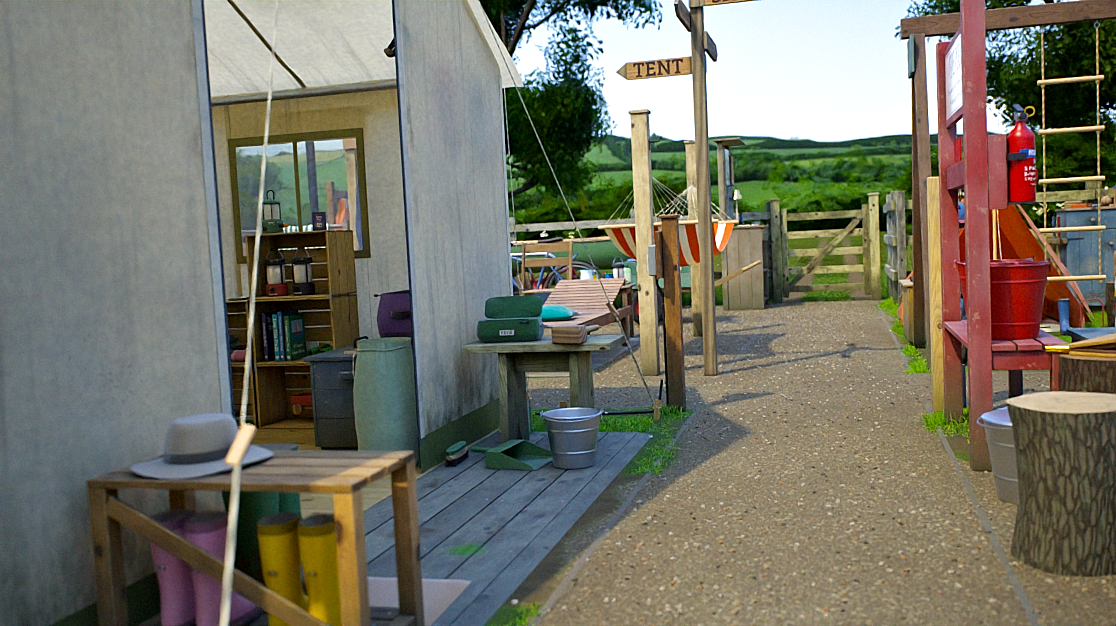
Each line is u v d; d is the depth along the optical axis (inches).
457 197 171.45
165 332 96.49
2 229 77.70
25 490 79.55
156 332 95.47
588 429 150.66
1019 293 140.72
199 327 101.84
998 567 100.91
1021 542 102.27
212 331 103.76
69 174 84.67
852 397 204.70
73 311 84.94
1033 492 100.25
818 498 129.92
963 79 136.57
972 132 136.28
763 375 241.92
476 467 155.94
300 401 200.47
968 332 139.46
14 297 78.75
